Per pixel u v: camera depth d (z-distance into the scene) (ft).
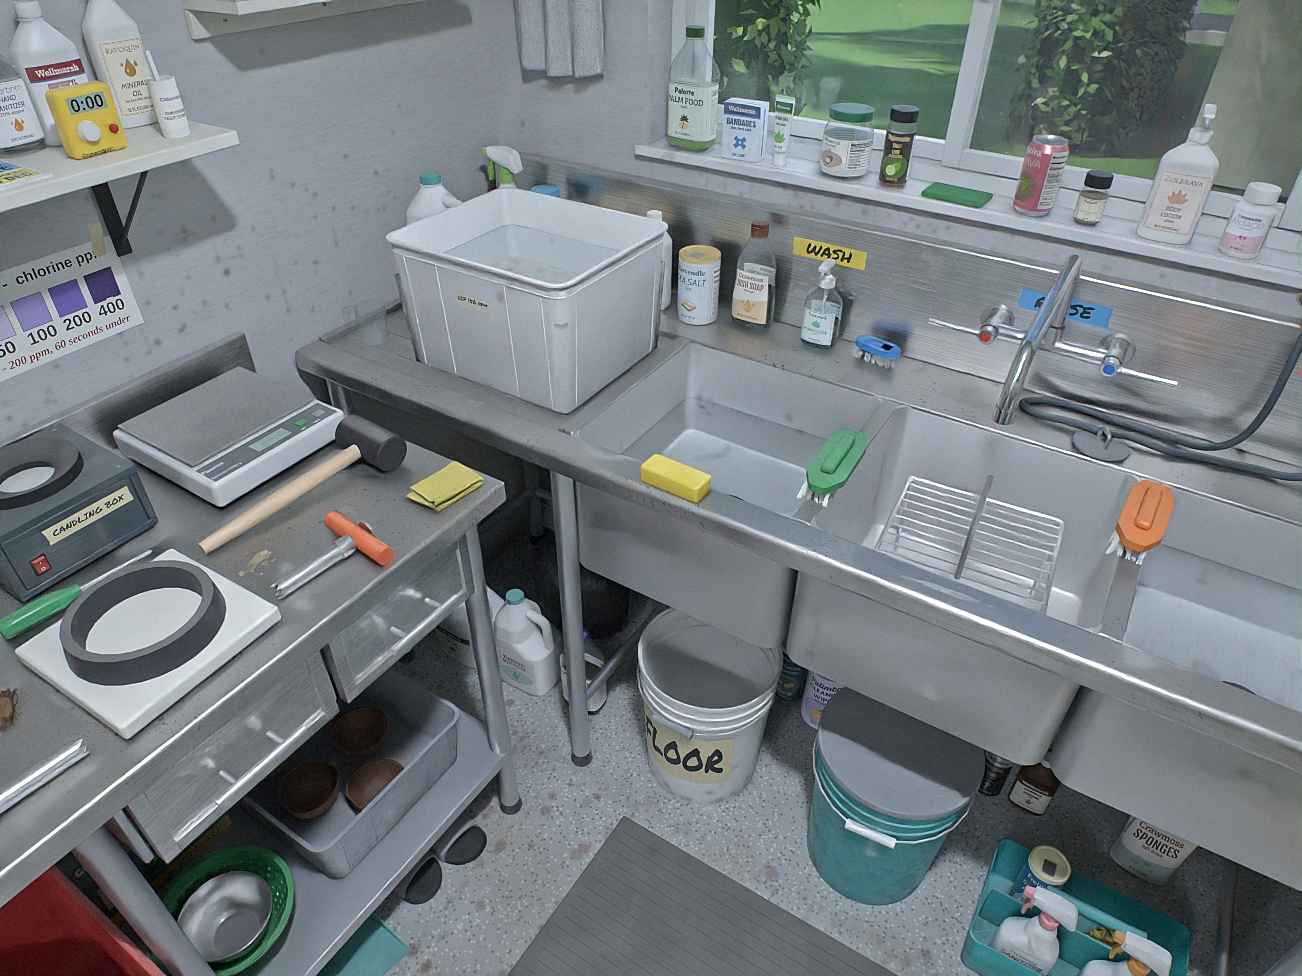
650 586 4.855
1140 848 5.500
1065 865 5.084
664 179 5.763
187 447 4.150
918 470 5.042
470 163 6.192
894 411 4.825
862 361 5.252
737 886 5.589
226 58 4.402
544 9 5.493
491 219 5.470
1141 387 4.610
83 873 4.424
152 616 3.383
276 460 4.218
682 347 5.392
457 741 5.656
